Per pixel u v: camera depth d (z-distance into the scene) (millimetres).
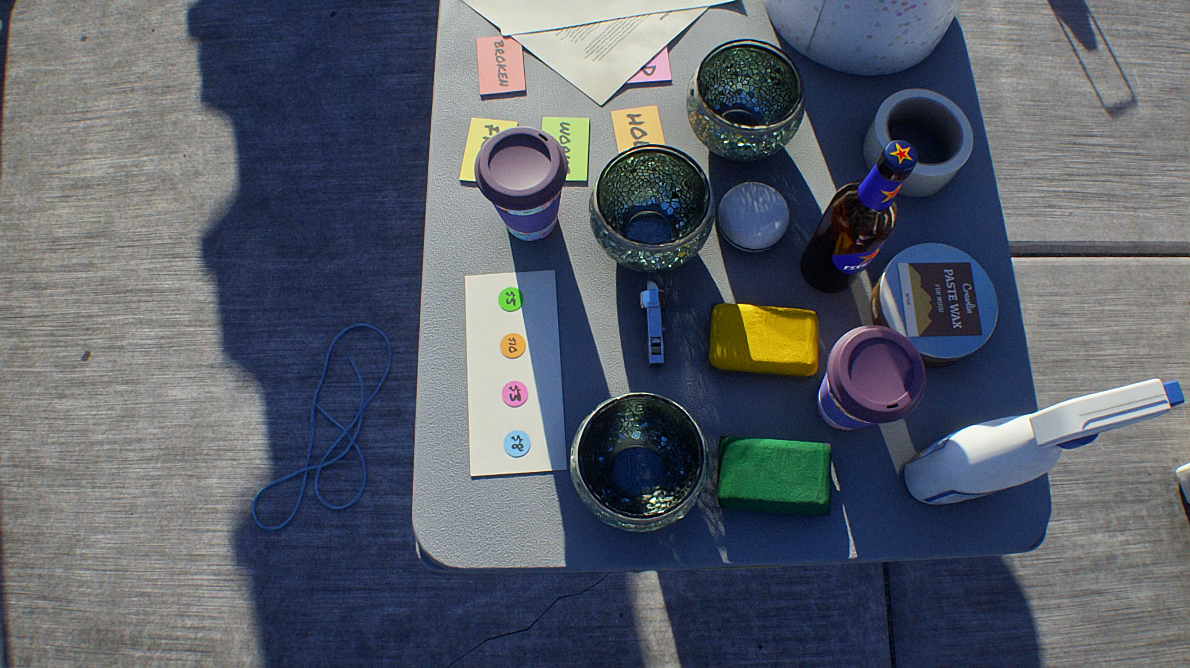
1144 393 514
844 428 767
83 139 1736
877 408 668
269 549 1470
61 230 1669
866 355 684
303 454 1523
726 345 778
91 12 1845
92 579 1452
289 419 1543
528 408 789
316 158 1710
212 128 1737
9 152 1731
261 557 1466
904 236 841
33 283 1633
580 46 912
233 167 1707
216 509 1492
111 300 1619
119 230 1666
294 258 1642
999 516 755
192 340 1592
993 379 795
